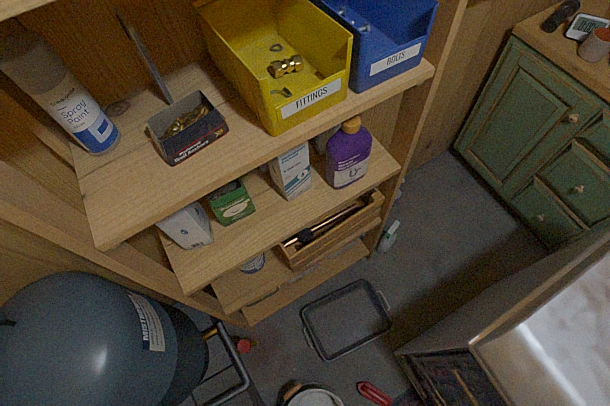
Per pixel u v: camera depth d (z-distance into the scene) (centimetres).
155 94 57.7
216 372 124.7
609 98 93.5
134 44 47.5
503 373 58.1
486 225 167.8
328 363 142.1
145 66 54.0
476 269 157.4
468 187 178.7
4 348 57.8
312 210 82.7
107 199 47.9
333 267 150.5
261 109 47.1
